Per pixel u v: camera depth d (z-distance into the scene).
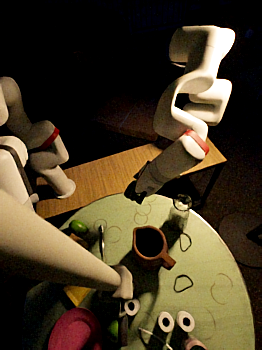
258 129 1.955
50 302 0.660
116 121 2.185
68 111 2.281
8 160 0.298
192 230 0.739
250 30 2.612
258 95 2.179
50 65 1.831
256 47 2.955
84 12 2.346
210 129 2.049
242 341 0.538
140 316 0.603
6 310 1.301
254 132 1.938
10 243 0.086
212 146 1.057
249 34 2.641
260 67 2.420
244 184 1.613
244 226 1.366
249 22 3.540
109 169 1.061
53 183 0.884
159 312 0.603
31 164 0.763
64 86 2.005
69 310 0.623
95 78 1.995
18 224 0.090
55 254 0.124
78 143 2.207
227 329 0.557
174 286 0.635
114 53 1.925
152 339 0.567
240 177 1.657
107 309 0.626
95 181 1.025
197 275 0.648
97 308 0.631
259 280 1.206
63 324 0.608
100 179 1.028
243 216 1.428
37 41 1.822
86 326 0.603
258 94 2.176
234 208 1.502
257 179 1.623
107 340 0.580
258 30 3.292
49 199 0.996
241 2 3.370
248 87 2.254
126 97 2.446
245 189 1.585
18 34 1.909
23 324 0.633
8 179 0.301
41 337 0.606
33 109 2.288
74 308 0.624
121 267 0.382
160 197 0.842
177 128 0.423
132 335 0.579
